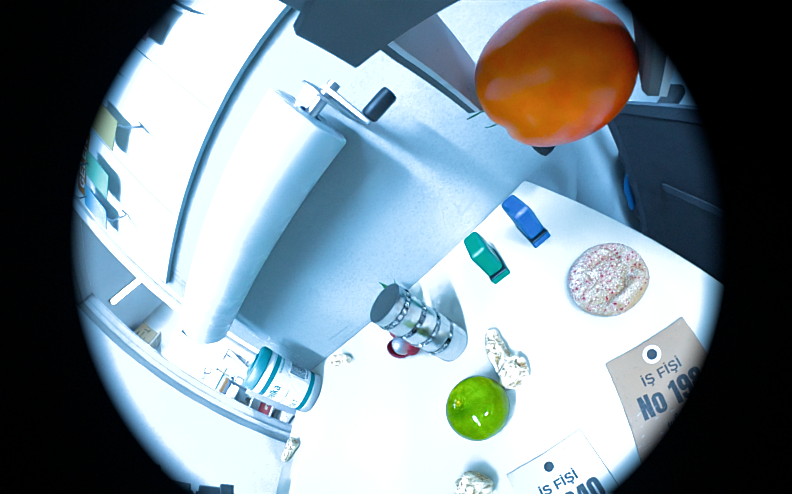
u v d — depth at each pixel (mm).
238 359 4166
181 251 394
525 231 245
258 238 259
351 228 389
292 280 435
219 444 712
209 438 698
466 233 402
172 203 329
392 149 333
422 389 252
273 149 199
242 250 257
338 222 383
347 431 292
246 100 280
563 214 244
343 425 310
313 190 356
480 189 365
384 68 277
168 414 625
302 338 515
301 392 420
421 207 377
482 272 309
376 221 385
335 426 322
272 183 219
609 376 112
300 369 461
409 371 292
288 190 236
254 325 496
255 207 228
